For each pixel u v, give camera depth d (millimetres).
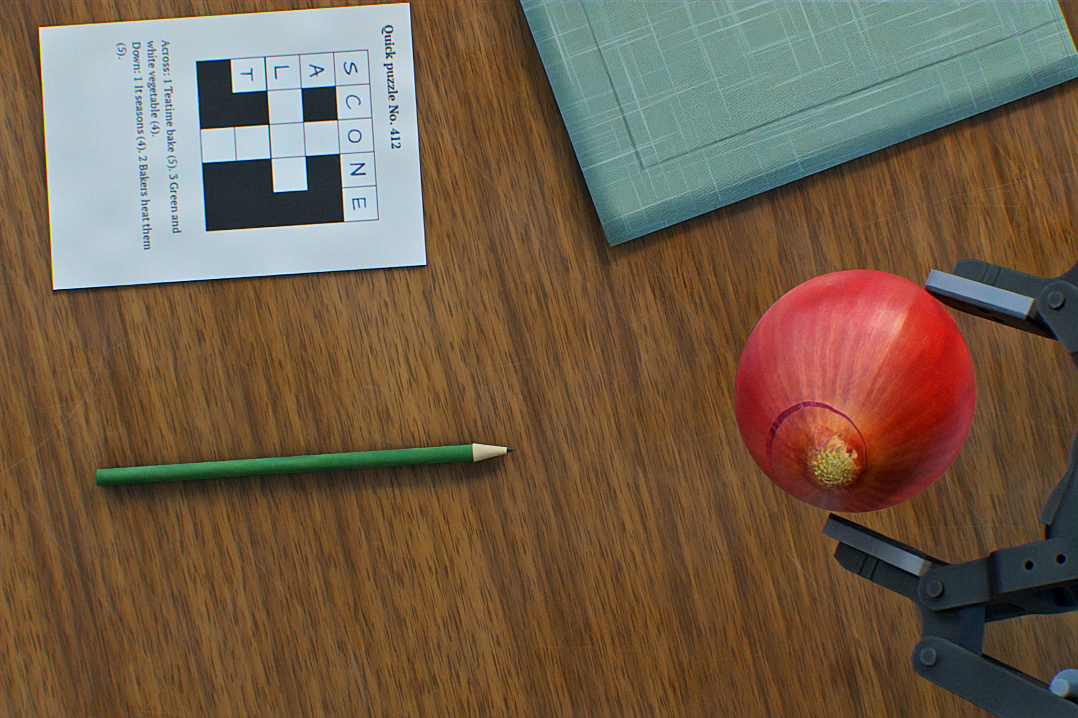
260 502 686
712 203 685
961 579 482
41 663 684
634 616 684
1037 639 682
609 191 686
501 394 688
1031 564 468
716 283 689
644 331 688
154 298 690
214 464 682
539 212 691
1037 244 689
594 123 687
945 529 684
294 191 690
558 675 683
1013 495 685
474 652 683
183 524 686
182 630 684
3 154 693
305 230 689
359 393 688
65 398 688
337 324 689
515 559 685
